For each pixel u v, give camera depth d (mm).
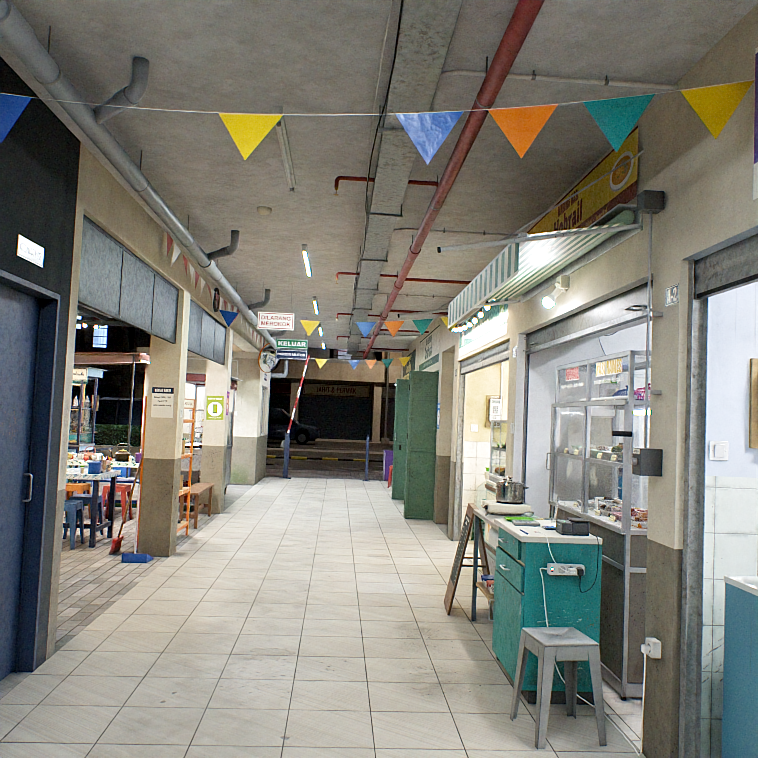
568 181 4600
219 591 5846
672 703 3014
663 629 3114
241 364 14471
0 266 3343
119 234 5079
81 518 7599
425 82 3071
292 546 7958
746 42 2669
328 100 3566
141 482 7489
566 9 2698
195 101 3644
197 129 4007
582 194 4404
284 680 3958
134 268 5654
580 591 3813
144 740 3174
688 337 3084
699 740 2970
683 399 3083
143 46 3111
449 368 10258
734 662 2883
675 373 3112
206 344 8833
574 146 4019
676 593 3039
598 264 4117
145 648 4385
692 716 3012
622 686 3876
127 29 2976
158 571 6463
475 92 3411
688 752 3003
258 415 14548
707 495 3222
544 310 5173
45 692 3654
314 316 11448
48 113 3795
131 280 5589
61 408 4160
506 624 4081
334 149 4220
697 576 3044
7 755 2989
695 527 3054
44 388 3997
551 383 5921
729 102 2516
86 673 3936
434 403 10545
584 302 4325
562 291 4691
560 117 3648
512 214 5381
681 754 2979
